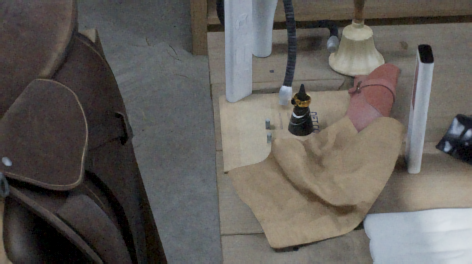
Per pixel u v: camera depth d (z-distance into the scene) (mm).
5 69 1307
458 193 1387
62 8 1400
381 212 1360
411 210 1362
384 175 1348
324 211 1357
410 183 1403
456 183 1403
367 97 1465
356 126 1453
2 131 1217
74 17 1404
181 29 3172
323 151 1439
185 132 2788
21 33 1361
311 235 1319
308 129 1472
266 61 1625
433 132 1487
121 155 1396
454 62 1620
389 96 1478
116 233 1226
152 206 2565
